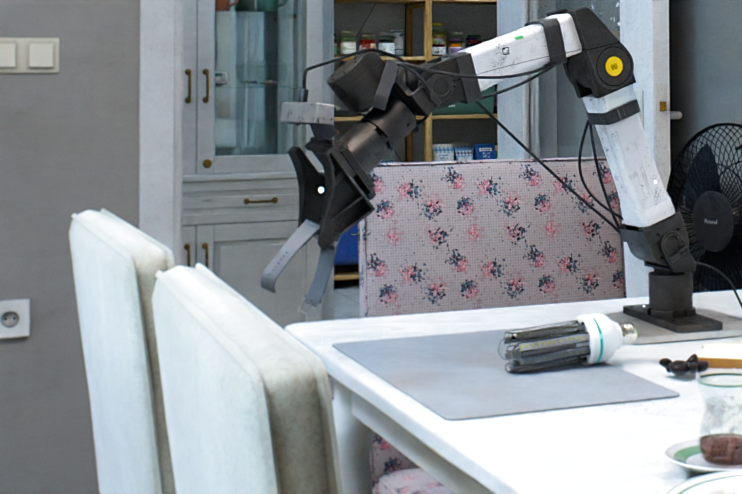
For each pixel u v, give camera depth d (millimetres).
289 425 793
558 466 1380
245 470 828
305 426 796
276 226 5157
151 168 3565
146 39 3575
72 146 3508
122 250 1365
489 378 1767
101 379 1532
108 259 1426
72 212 3501
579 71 2071
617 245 2715
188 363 1017
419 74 1938
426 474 2474
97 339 1539
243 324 928
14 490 3422
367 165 1889
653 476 1343
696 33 3733
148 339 1319
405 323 2180
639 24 3207
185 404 1047
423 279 2566
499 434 1504
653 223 2076
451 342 2006
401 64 1918
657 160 3140
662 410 1605
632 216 2092
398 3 8379
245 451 818
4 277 3435
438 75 1934
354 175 1850
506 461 1399
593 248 2692
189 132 5053
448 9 8539
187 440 1053
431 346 1978
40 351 3458
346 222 1861
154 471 1317
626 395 1668
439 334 2069
